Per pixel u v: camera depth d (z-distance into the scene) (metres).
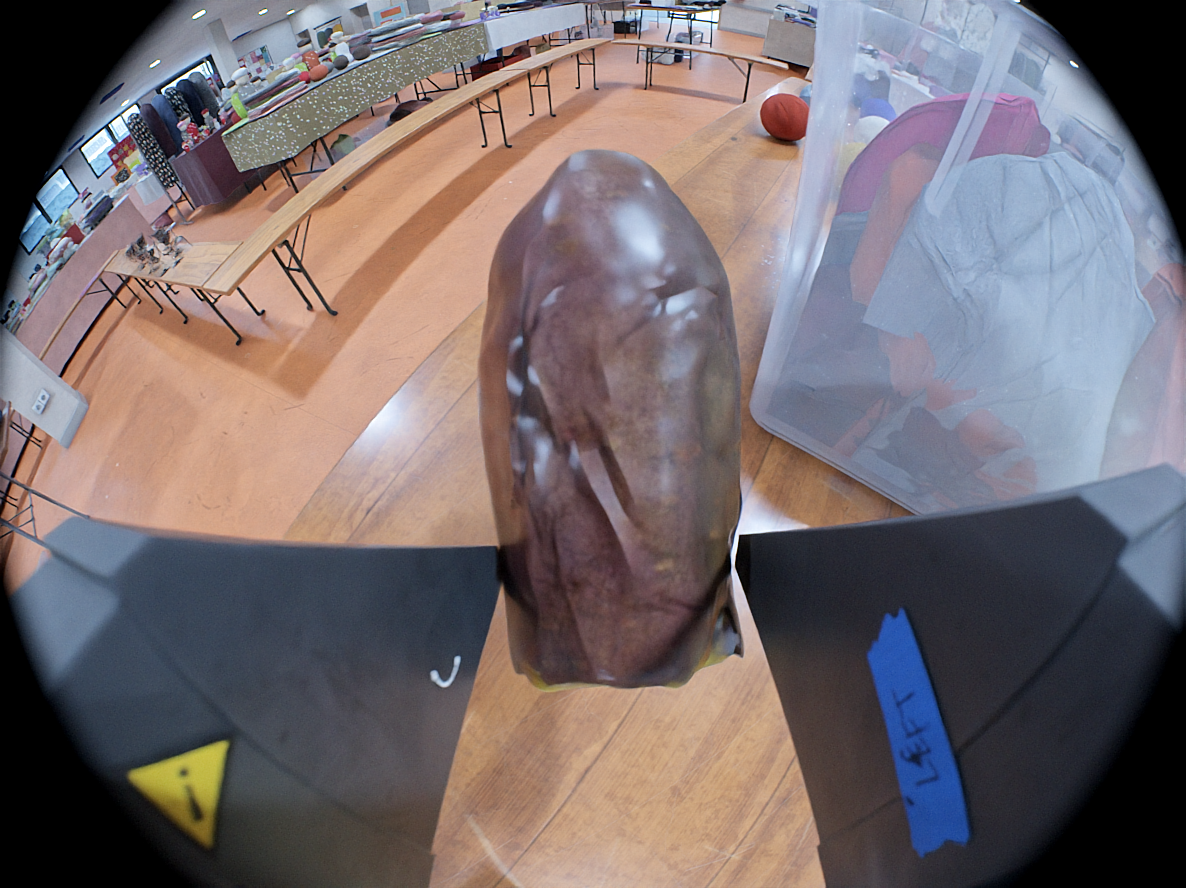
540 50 3.424
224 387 1.312
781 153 0.526
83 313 1.731
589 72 3.178
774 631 0.072
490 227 1.660
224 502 1.062
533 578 0.082
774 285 0.361
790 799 0.168
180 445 1.182
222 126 1.839
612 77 3.033
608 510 0.075
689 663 0.078
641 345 0.075
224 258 1.012
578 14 3.194
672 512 0.078
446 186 1.909
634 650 0.076
